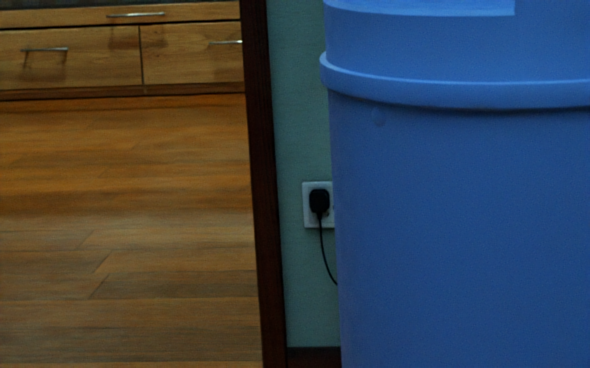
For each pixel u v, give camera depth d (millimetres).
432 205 1423
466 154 1391
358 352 1561
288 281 2629
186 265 3496
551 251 1390
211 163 4600
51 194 4308
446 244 1424
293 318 2644
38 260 3615
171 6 5798
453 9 1376
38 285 3405
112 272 3475
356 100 1477
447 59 1378
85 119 5485
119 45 5863
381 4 1451
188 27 5809
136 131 5194
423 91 1392
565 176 1372
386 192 1461
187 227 3844
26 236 3850
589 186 1375
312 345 2652
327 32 1537
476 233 1406
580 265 1392
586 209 1380
